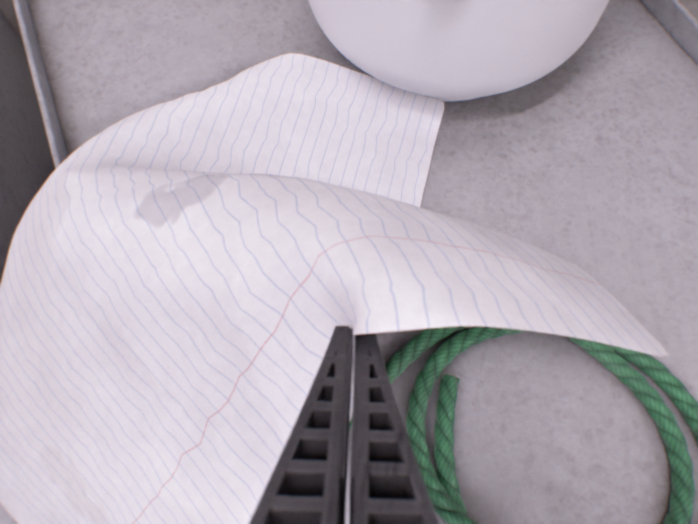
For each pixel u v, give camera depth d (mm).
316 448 118
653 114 372
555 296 174
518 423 290
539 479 279
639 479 279
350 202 193
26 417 274
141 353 223
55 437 267
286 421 189
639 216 340
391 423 121
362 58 326
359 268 156
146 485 240
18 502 300
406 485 110
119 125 305
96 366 242
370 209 190
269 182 213
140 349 223
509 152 360
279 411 190
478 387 298
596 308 181
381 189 347
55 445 268
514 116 371
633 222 339
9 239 511
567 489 277
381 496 112
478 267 170
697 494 276
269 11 411
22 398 273
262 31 402
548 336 309
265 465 200
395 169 353
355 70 388
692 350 306
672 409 293
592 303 183
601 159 357
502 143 362
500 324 147
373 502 102
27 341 265
